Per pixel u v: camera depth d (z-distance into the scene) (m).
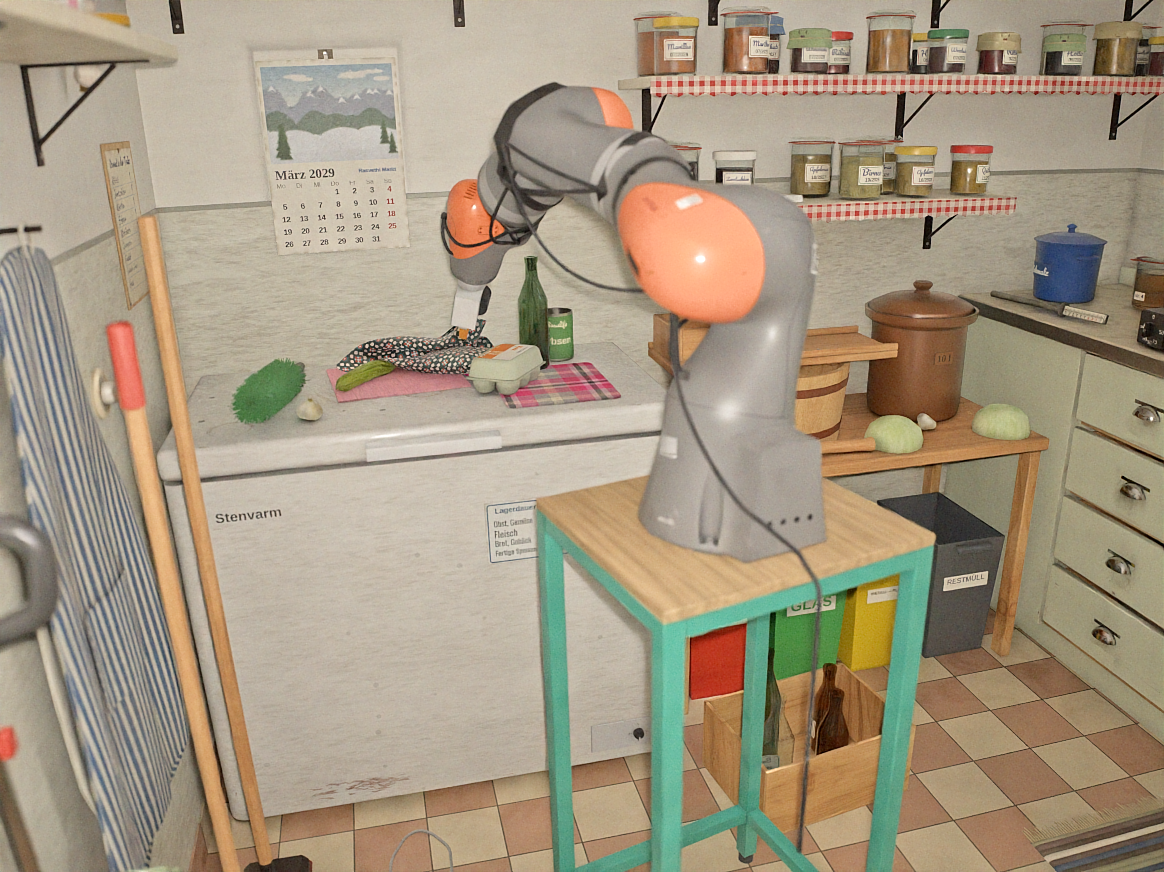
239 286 2.107
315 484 1.665
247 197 2.051
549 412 1.737
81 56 1.146
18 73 1.225
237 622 1.715
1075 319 2.238
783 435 1.136
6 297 1.036
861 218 2.132
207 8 1.911
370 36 2.004
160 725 1.455
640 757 2.088
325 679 1.795
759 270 1.079
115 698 1.241
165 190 2.006
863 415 2.391
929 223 2.461
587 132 1.289
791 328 1.158
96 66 1.410
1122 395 2.036
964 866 1.749
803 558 1.132
